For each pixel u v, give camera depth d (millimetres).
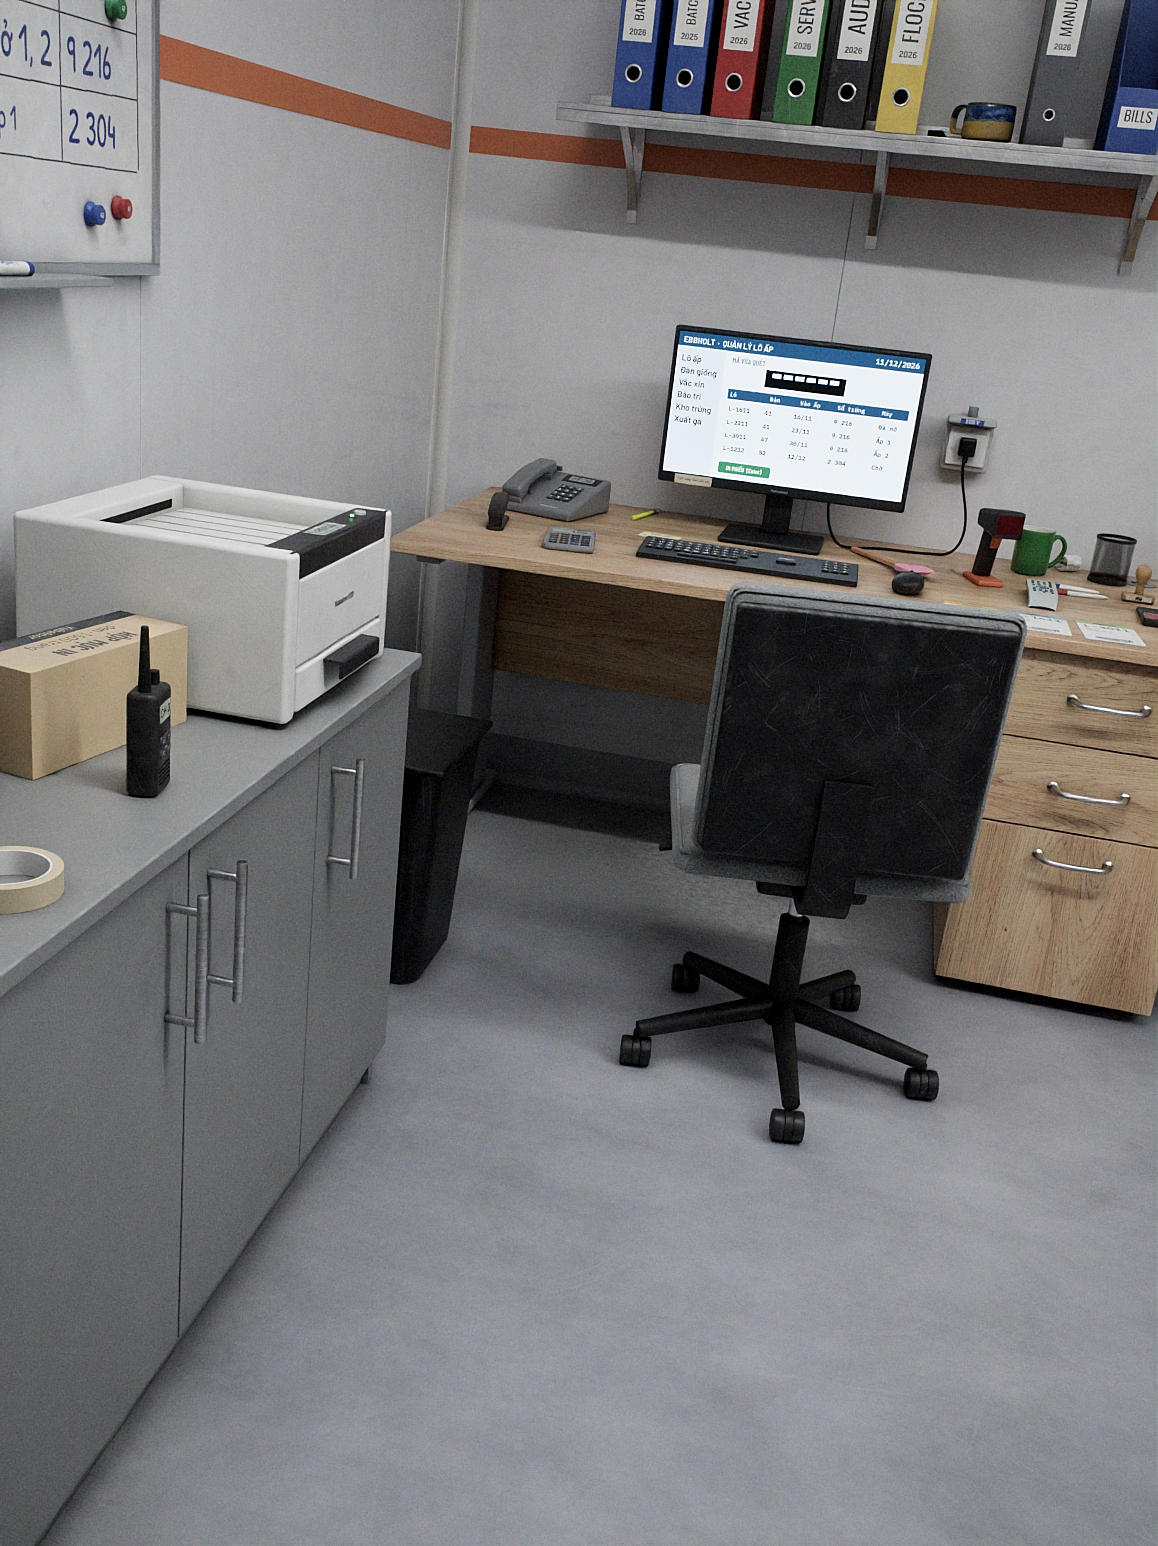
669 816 3720
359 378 3046
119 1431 1727
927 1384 1933
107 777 1635
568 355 3476
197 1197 1749
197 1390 1795
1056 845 2837
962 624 2122
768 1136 2427
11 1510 1431
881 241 3256
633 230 3359
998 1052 2769
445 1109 2402
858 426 3183
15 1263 1350
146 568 1801
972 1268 2165
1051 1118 2572
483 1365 1880
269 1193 1999
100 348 2063
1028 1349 2017
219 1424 1750
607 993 2823
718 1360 1932
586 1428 1801
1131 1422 1912
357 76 2781
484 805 3660
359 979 2232
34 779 1606
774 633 2116
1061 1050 2802
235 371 2483
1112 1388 1965
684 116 2983
